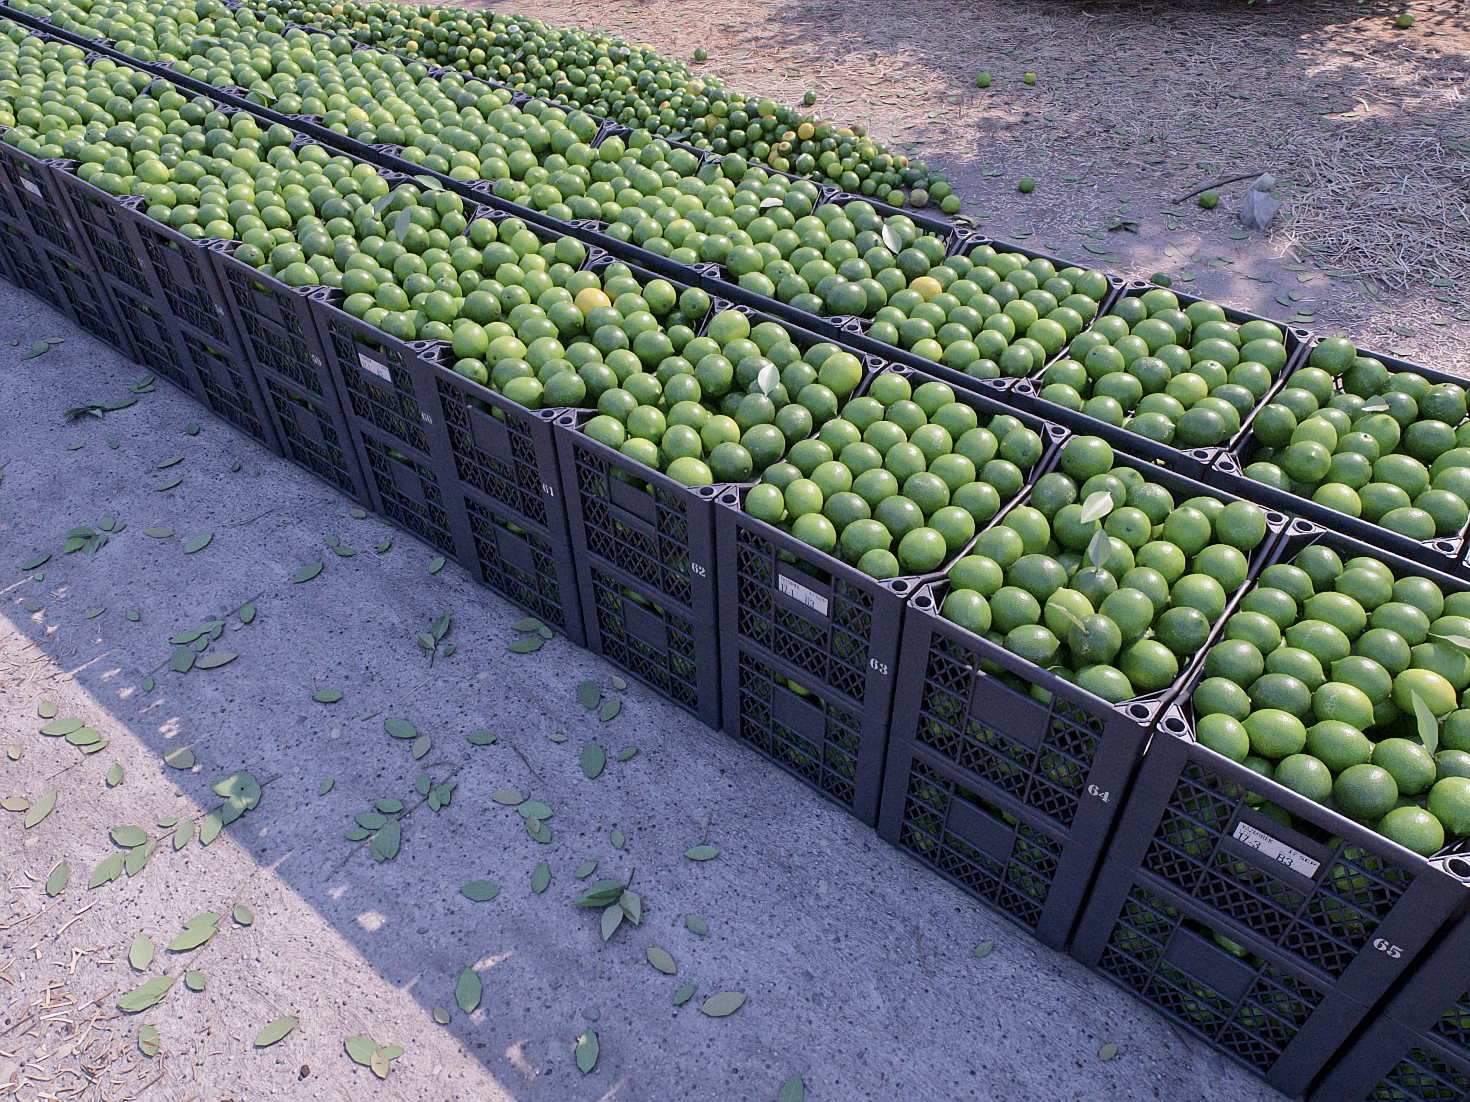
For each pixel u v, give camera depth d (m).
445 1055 1.643
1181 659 1.561
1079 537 1.645
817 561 1.613
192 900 1.847
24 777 2.045
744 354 2.020
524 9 5.741
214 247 2.395
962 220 3.760
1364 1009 1.387
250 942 1.788
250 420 2.802
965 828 1.736
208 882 1.873
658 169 2.701
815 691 1.807
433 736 2.105
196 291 2.547
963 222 3.754
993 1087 1.599
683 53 5.177
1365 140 4.245
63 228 2.928
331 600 2.396
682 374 1.950
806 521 1.641
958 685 1.630
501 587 2.401
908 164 4.153
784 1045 1.648
